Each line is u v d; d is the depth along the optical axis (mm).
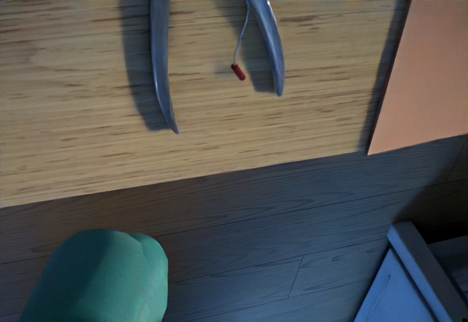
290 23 243
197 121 259
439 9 260
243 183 1625
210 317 1966
